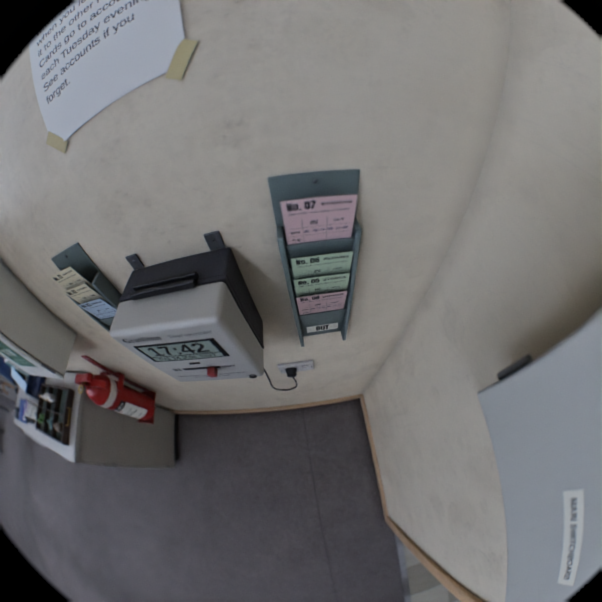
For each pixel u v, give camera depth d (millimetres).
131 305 241
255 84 136
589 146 57
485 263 277
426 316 491
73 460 348
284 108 163
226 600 419
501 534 148
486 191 236
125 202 196
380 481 994
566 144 84
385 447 912
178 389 827
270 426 1280
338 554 746
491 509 204
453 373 392
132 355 522
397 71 132
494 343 274
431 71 127
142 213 217
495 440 148
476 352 319
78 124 87
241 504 956
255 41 97
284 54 114
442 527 342
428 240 342
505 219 217
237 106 152
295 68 128
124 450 670
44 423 366
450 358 403
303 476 1086
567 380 80
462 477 321
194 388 824
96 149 125
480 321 305
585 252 107
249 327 346
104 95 81
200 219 251
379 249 347
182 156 179
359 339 619
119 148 140
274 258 331
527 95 95
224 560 670
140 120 127
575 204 105
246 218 265
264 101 153
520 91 100
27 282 200
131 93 97
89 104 78
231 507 936
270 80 136
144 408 706
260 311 437
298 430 1265
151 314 231
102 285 267
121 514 702
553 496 56
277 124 176
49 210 142
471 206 278
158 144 157
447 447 399
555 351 94
